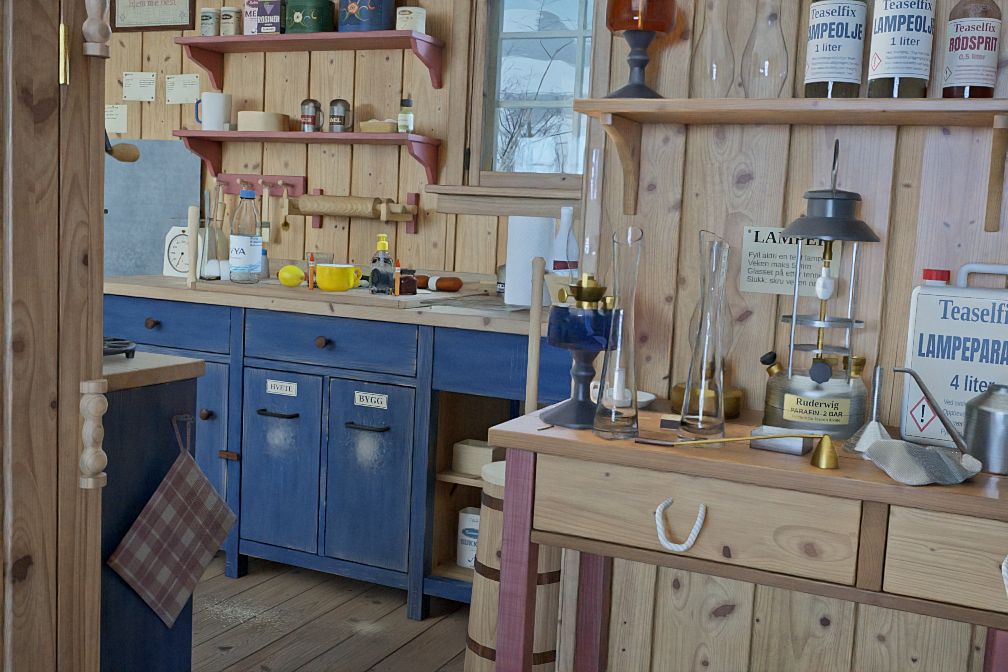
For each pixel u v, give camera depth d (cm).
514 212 325.4
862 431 150.1
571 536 153.6
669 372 188.7
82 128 115.5
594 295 159.7
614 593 196.1
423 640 268.6
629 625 195.3
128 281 320.2
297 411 292.7
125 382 127.2
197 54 357.3
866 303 173.7
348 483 287.4
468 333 269.0
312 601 291.6
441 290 311.0
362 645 263.7
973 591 131.2
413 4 336.1
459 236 335.9
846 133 172.9
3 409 110.7
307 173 358.8
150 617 135.5
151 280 328.8
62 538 118.1
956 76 156.2
